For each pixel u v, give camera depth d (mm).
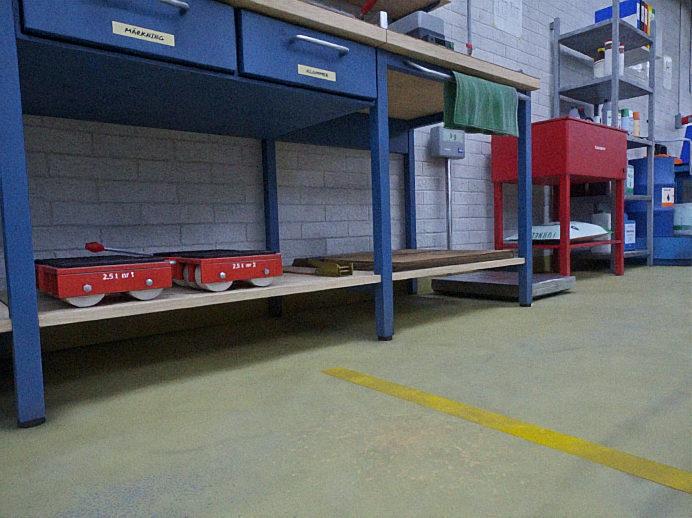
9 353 1452
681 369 1124
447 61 1582
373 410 930
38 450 809
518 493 630
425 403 957
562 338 1455
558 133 2552
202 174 1816
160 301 1062
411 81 1784
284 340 1549
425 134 2600
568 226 2577
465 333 1563
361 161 2316
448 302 2204
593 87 3274
